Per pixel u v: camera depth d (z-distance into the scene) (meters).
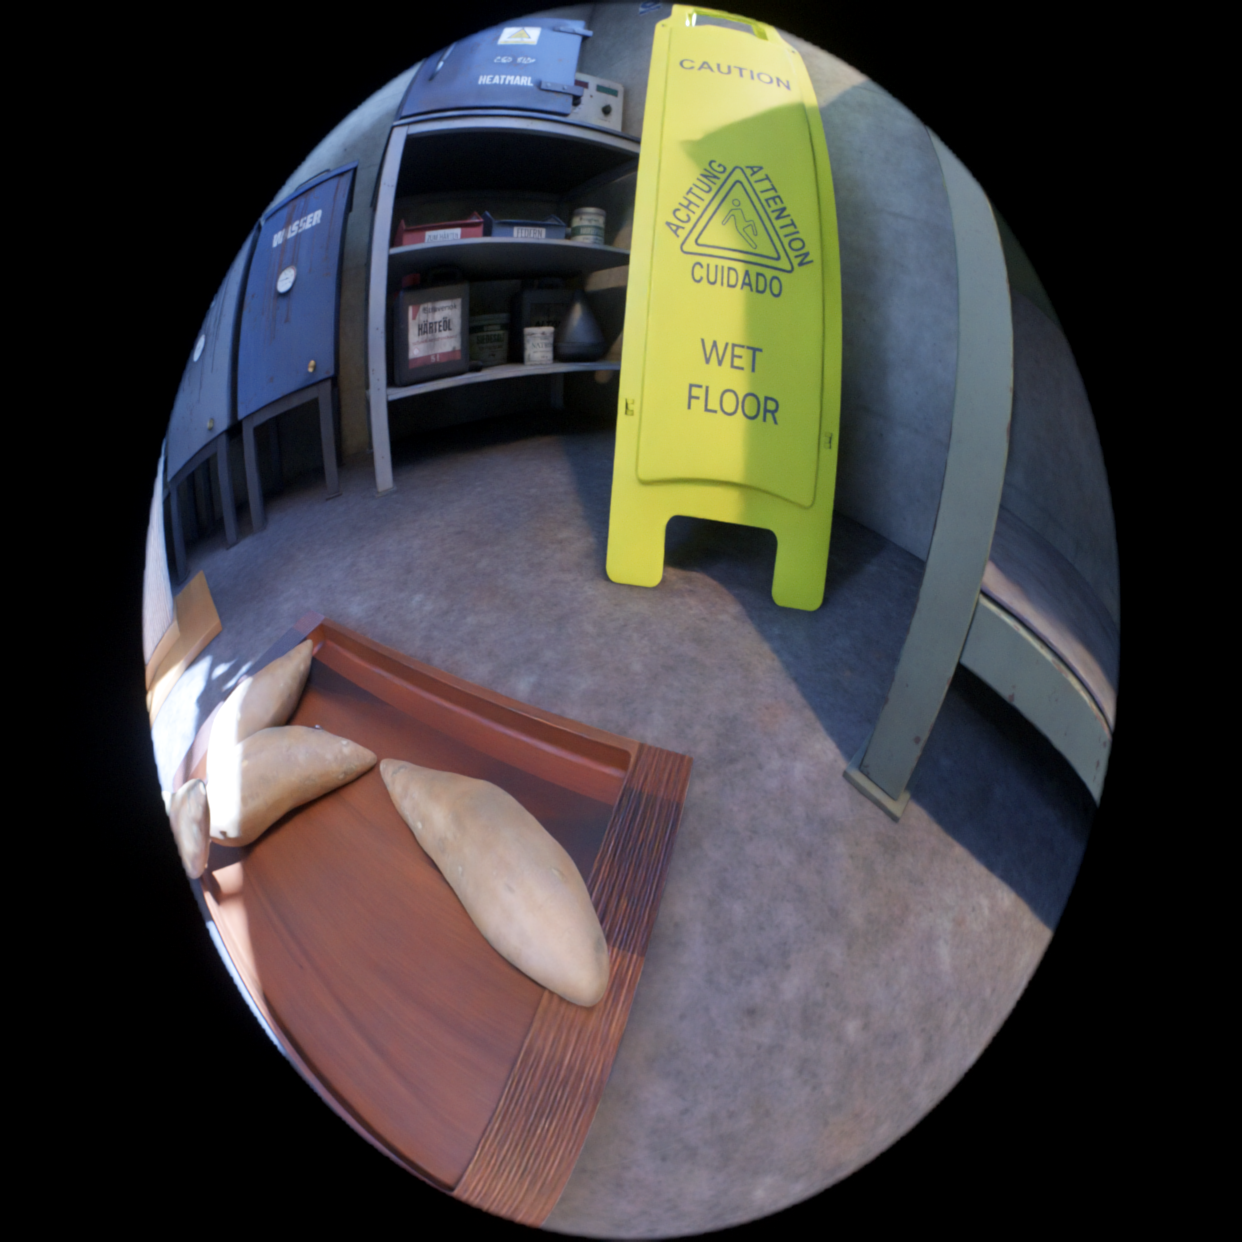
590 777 0.289
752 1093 0.135
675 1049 0.160
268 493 0.930
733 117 0.315
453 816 0.188
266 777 0.188
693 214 0.375
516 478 0.847
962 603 0.202
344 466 1.041
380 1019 0.135
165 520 0.546
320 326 0.609
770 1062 0.148
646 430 0.458
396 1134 0.077
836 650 0.436
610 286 1.231
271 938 0.134
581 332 1.053
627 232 1.091
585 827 0.258
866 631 0.470
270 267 0.412
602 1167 0.102
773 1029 0.163
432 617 0.445
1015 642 0.171
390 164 0.455
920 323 0.538
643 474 0.473
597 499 0.754
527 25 0.342
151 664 0.209
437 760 0.285
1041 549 0.320
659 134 0.346
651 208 0.384
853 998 0.167
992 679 0.190
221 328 0.354
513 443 1.108
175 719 0.221
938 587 0.216
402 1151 0.066
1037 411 0.366
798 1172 0.081
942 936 0.179
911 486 0.665
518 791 0.274
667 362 0.433
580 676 0.387
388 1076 0.109
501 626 0.440
